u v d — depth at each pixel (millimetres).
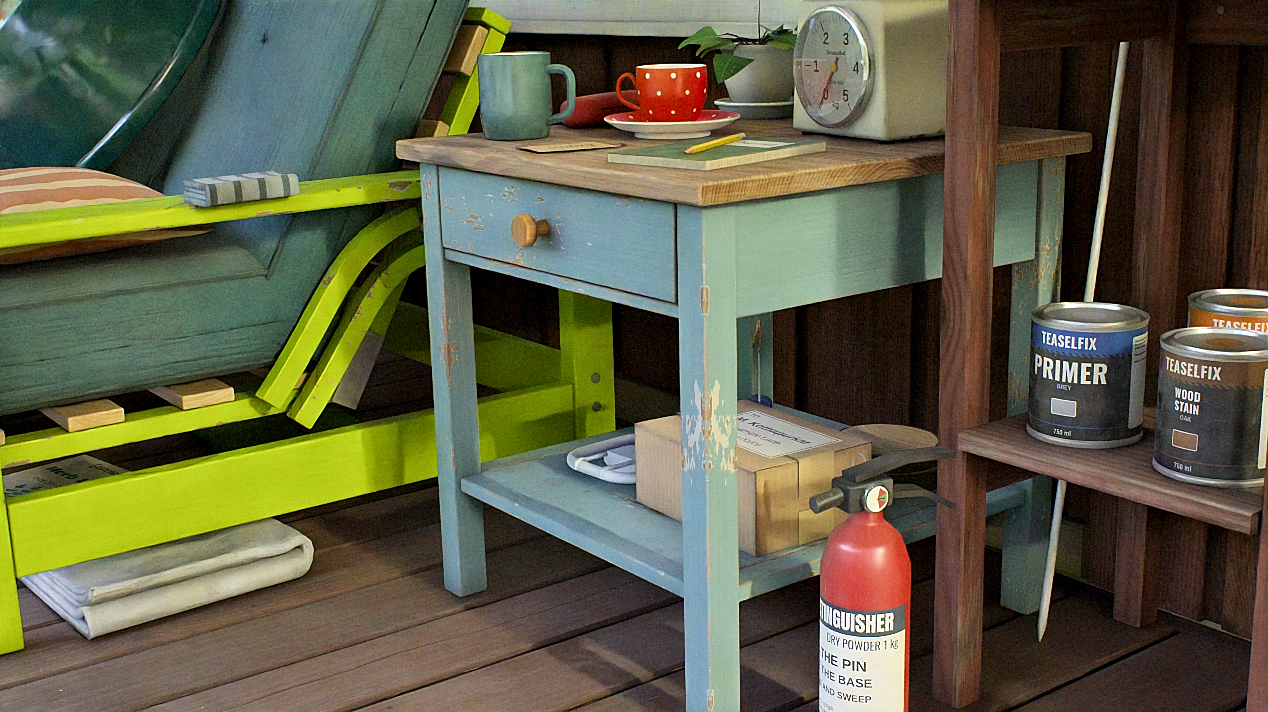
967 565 1523
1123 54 1612
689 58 2270
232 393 1909
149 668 1700
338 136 1936
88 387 1801
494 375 2396
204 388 1907
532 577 1931
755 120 1893
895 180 1522
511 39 2648
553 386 2160
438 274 1781
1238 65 1567
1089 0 1498
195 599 1843
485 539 2068
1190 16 1577
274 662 1707
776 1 2068
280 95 1997
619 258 1485
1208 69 1594
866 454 1620
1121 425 1413
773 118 1902
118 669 1700
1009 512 1768
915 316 2002
